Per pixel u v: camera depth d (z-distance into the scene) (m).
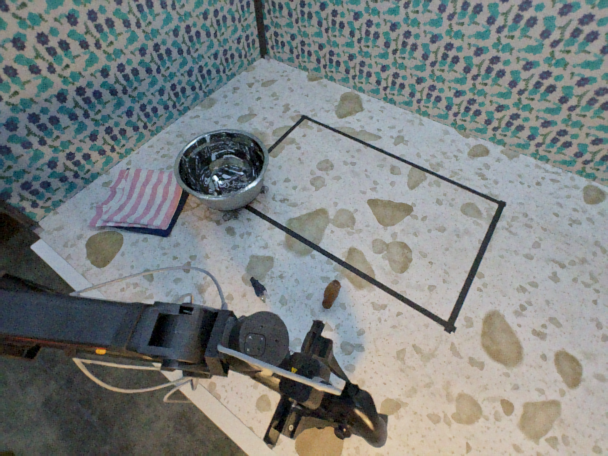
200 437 1.093
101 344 0.323
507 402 0.537
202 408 0.544
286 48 1.079
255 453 0.508
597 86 0.660
